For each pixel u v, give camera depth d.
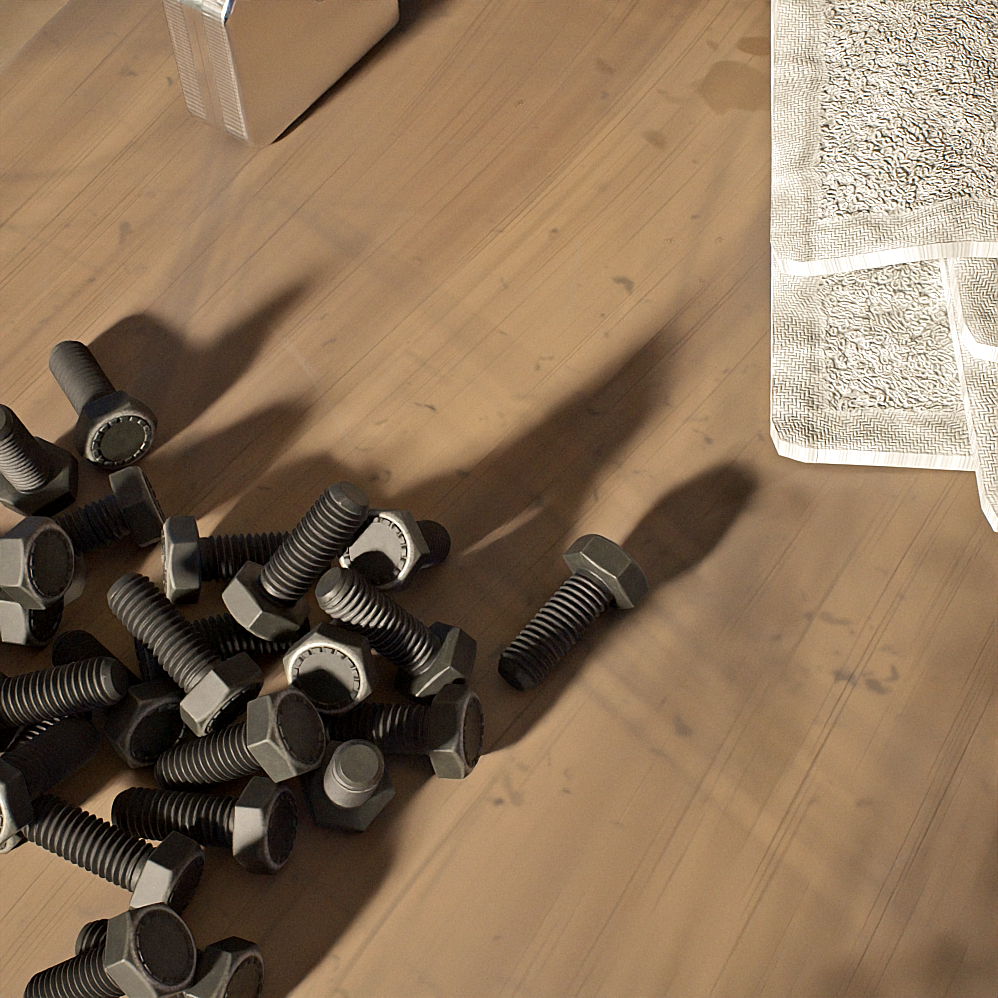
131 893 0.333
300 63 0.425
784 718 0.348
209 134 0.433
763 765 0.343
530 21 0.450
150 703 0.337
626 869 0.333
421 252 0.412
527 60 0.443
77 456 0.385
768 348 0.394
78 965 0.313
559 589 0.355
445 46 0.446
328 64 0.433
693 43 0.444
